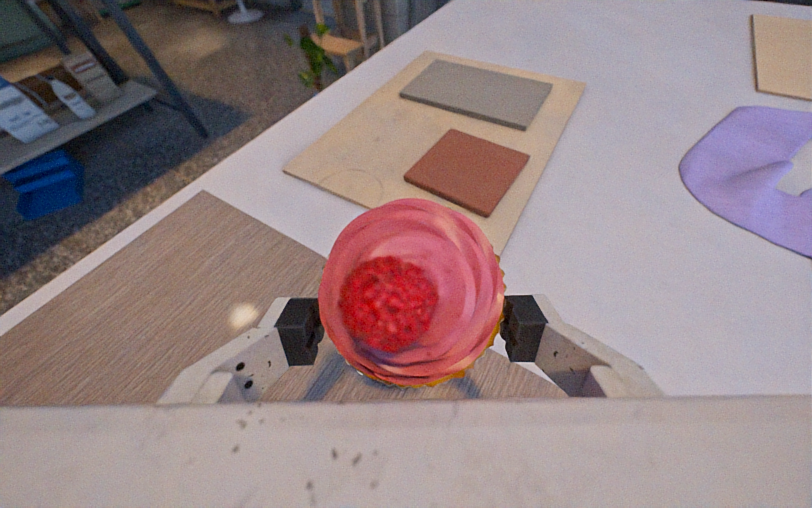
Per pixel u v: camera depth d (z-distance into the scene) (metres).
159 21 2.916
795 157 0.314
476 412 0.056
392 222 0.076
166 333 0.233
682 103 0.379
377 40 1.968
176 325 0.236
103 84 1.583
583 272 0.247
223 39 2.580
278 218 0.298
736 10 0.538
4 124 1.355
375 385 0.204
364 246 0.076
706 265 0.246
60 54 2.555
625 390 0.068
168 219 0.303
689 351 0.208
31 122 1.420
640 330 0.218
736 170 0.304
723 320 0.219
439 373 0.090
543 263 0.254
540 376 0.203
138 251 0.281
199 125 1.681
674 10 0.550
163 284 0.259
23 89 1.621
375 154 0.339
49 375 0.218
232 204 0.312
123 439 0.052
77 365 0.221
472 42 0.511
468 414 0.056
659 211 0.281
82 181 1.552
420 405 0.058
